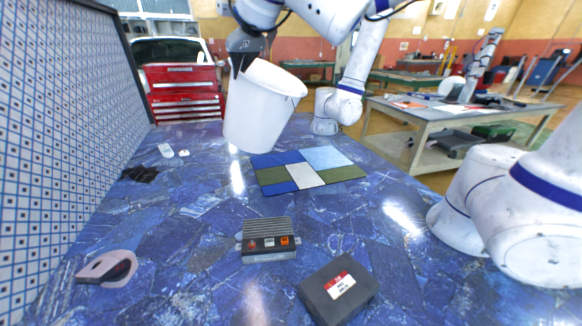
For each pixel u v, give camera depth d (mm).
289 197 813
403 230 671
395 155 2185
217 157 1098
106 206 762
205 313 461
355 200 800
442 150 2296
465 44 8442
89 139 779
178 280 525
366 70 1087
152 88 1863
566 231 335
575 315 464
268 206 767
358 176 941
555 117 4174
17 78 536
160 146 1154
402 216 726
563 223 338
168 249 604
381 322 448
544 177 350
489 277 537
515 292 505
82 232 657
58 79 676
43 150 576
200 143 1252
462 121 1825
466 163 566
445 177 2248
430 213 690
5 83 503
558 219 342
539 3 7740
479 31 8324
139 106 1327
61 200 607
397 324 445
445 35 7988
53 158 604
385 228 678
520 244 370
